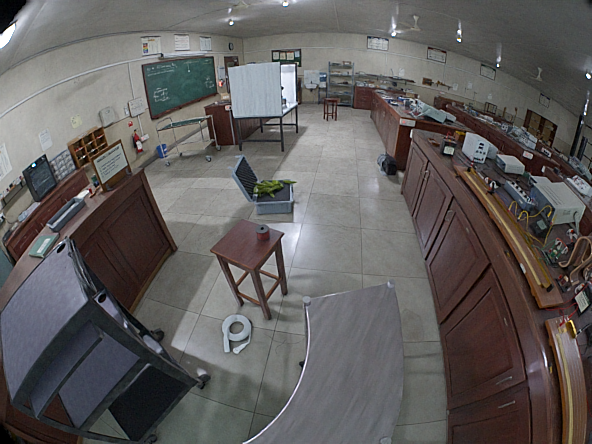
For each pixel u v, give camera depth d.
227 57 5.911
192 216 2.496
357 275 1.852
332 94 7.725
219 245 1.248
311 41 6.392
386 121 3.832
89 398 0.440
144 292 1.648
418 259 1.966
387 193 2.839
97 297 0.847
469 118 4.358
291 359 1.321
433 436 0.827
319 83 7.314
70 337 0.367
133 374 0.615
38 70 0.761
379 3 2.543
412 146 2.323
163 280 1.773
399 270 1.877
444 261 1.445
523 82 5.119
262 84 3.141
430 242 1.744
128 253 1.442
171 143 4.563
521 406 0.391
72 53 1.232
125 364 0.623
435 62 6.025
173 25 2.818
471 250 1.103
